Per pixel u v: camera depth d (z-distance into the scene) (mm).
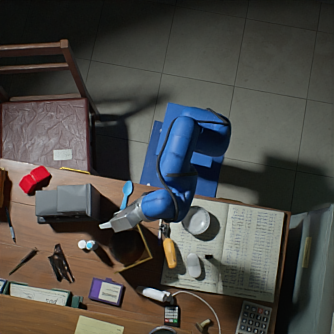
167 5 2736
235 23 2722
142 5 2735
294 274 1847
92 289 1741
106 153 2605
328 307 1498
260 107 2648
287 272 1955
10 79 2665
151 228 1791
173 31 2713
